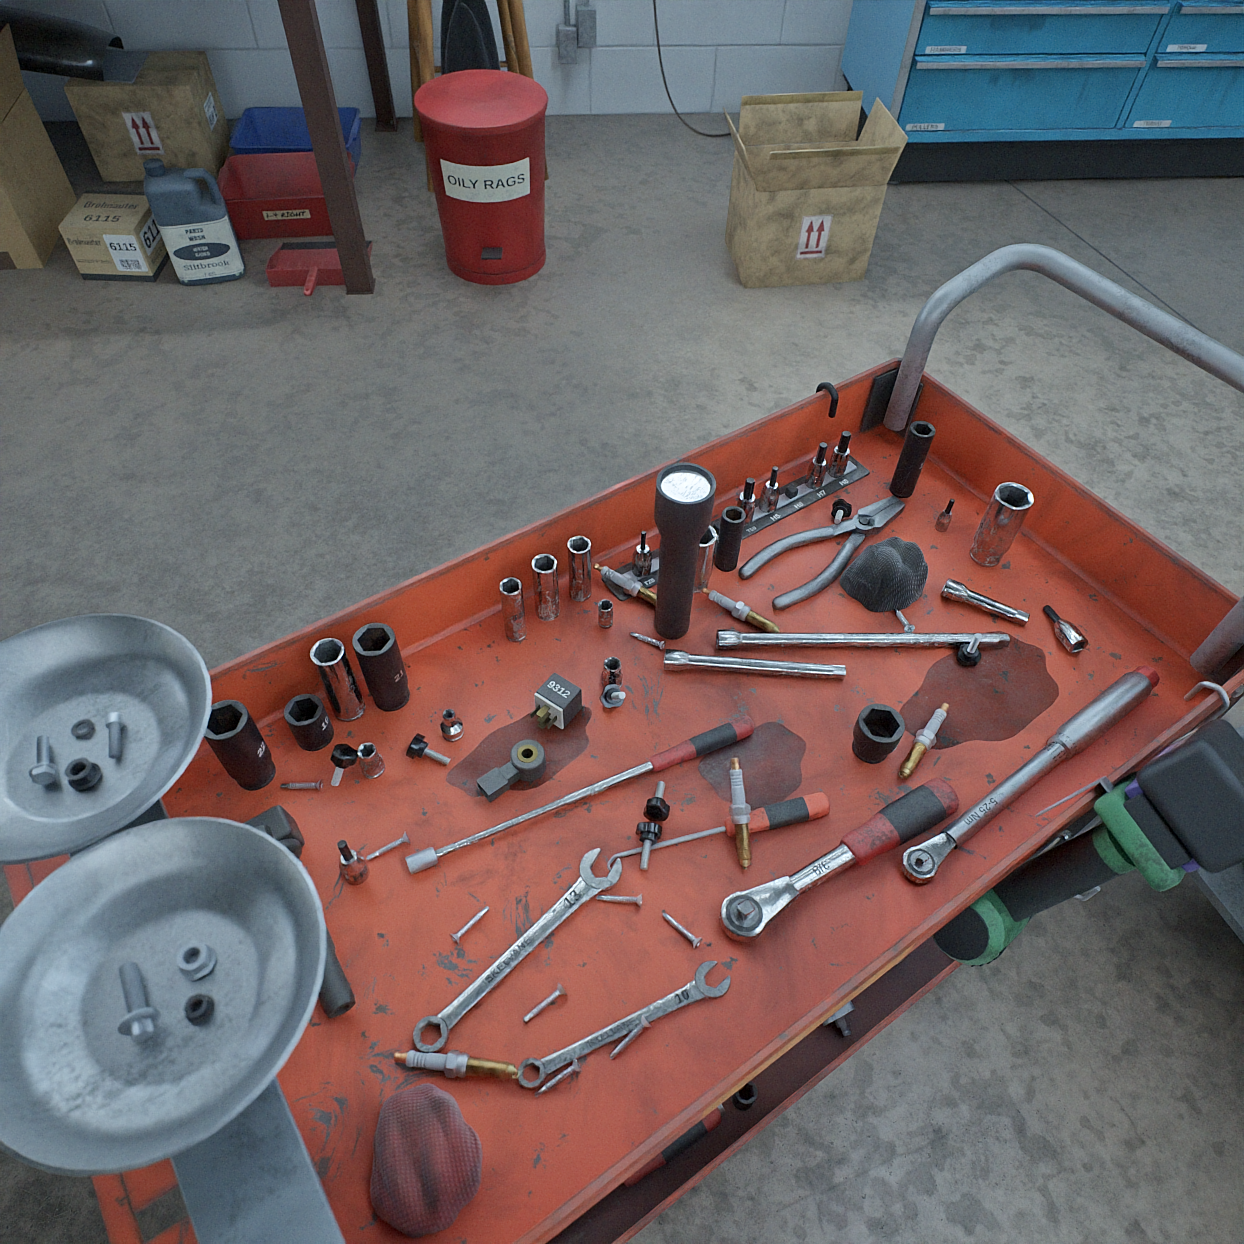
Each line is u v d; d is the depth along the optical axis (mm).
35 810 488
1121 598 819
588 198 2709
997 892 671
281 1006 424
